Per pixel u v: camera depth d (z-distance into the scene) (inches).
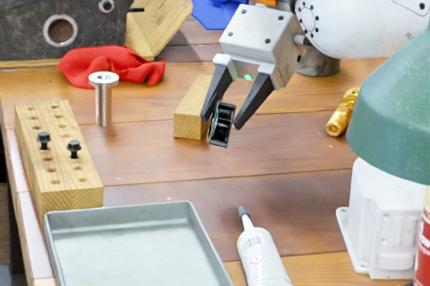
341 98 58.95
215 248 44.05
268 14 48.48
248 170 50.57
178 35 67.01
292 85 60.36
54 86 58.79
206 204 47.40
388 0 38.88
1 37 60.39
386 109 25.08
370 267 42.49
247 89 59.56
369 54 39.67
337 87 60.37
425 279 39.76
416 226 41.54
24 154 49.65
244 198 48.05
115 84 53.47
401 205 41.48
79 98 57.44
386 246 41.82
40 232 44.62
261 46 47.46
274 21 48.12
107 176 49.42
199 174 49.99
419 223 41.51
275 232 45.43
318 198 48.34
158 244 43.89
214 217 46.37
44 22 60.78
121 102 57.19
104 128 54.13
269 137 53.99
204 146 52.73
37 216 45.81
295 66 49.36
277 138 53.92
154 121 55.16
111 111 54.29
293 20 48.30
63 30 61.46
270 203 47.73
